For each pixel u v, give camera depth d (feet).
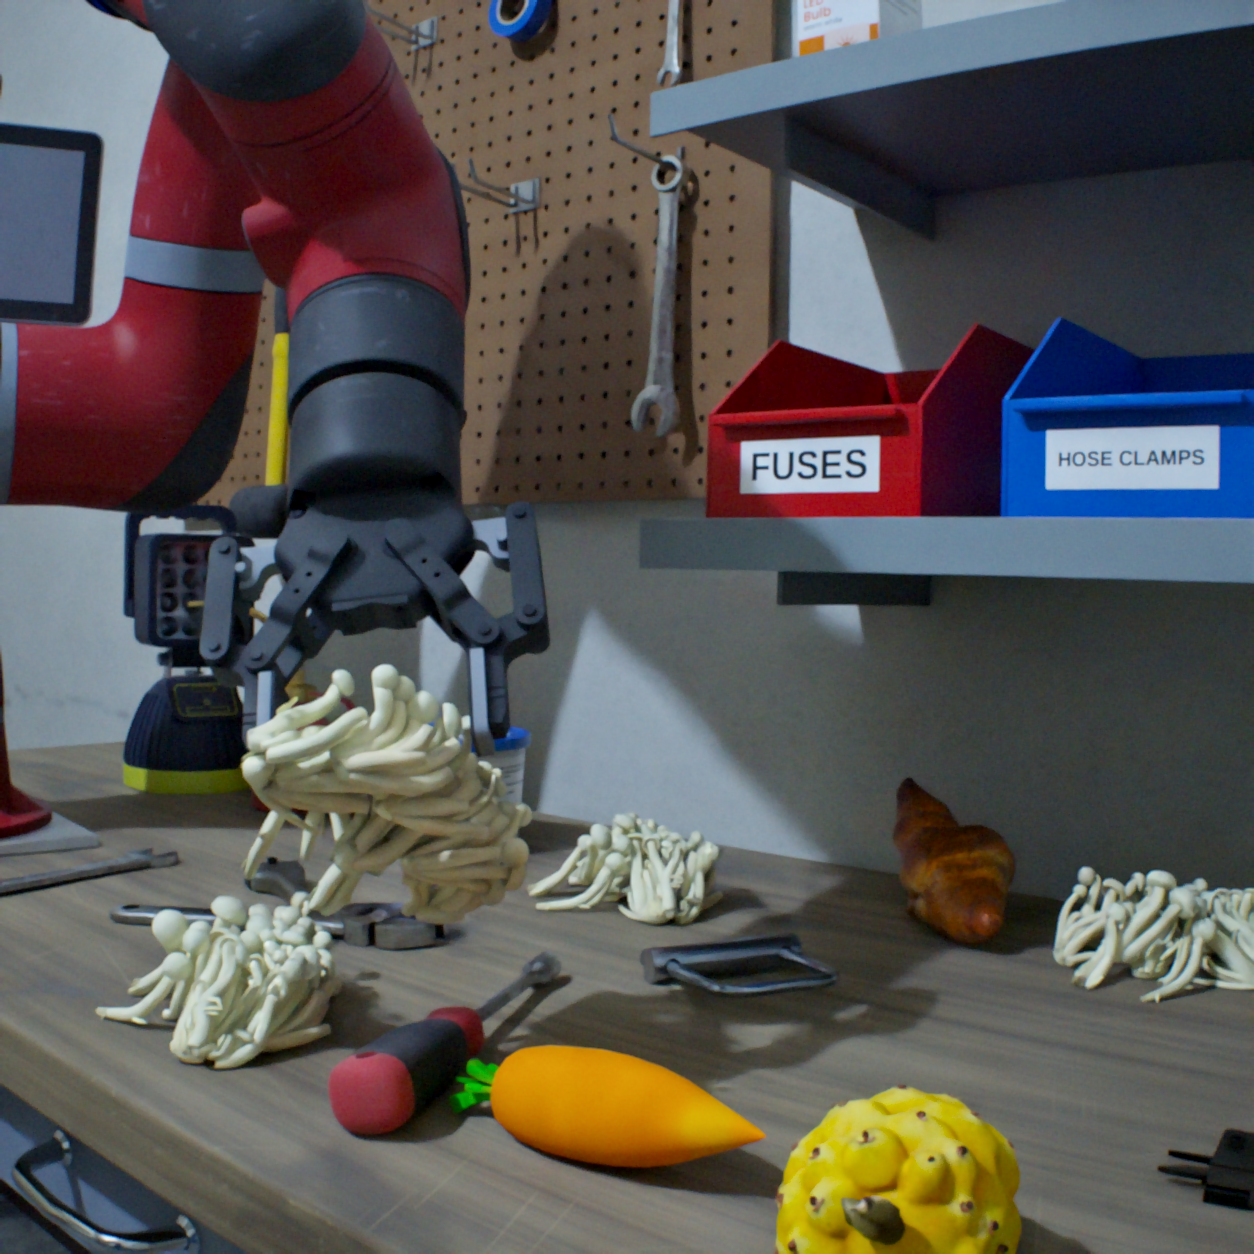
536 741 3.937
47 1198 1.909
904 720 3.163
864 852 3.238
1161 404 1.960
